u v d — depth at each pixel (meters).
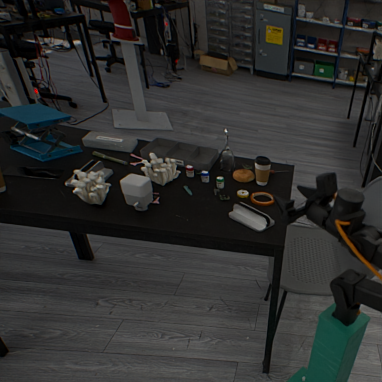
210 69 5.845
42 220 1.112
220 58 5.963
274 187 1.457
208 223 1.178
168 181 1.343
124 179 1.108
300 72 6.163
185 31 6.276
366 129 4.743
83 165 1.357
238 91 5.268
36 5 3.376
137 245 2.187
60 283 1.870
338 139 4.294
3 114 1.280
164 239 1.141
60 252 2.051
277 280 1.238
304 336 1.790
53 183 1.231
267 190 1.427
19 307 1.727
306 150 3.871
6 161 1.295
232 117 4.346
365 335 1.854
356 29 5.778
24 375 1.476
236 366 1.604
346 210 0.738
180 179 1.390
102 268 1.992
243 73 6.161
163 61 5.843
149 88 4.663
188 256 2.169
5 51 2.744
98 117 3.655
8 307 1.721
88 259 2.023
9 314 1.691
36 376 1.477
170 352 1.621
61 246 2.091
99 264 2.014
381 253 0.723
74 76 4.496
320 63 6.396
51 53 5.054
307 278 1.428
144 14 4.423
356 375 1.653
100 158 1.421
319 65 6.096
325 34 6.220
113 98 4.150
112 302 1.811
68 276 1.915
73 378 1.484
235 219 1.210
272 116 4.621
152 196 1.177
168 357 1.600
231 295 1.951
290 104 5.171
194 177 1.421
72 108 3.718
